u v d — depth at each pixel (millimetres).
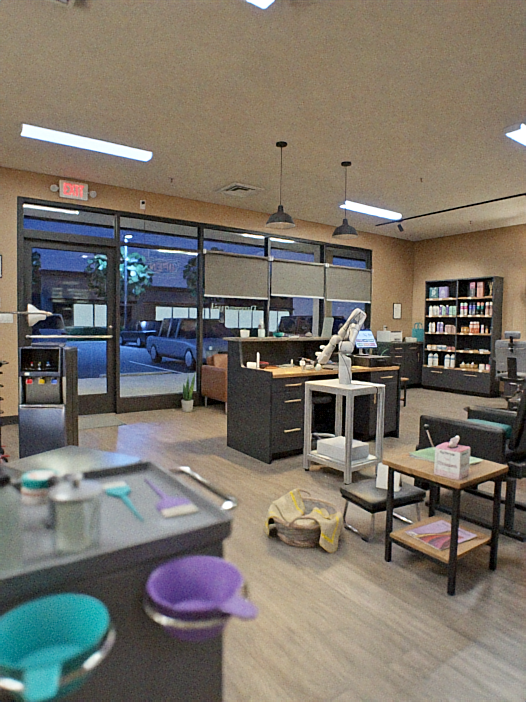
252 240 10105
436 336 8684
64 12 2433
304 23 2528
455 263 8334
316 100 3432
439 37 2617
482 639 1661
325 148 4383
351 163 4779
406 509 2900
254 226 6884
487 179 5171
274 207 6651
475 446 2607
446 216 6976
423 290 8917
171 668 693
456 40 2639
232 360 4277
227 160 4750
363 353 5149
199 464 3796
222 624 591
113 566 633
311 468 3732
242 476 3511
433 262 8717
